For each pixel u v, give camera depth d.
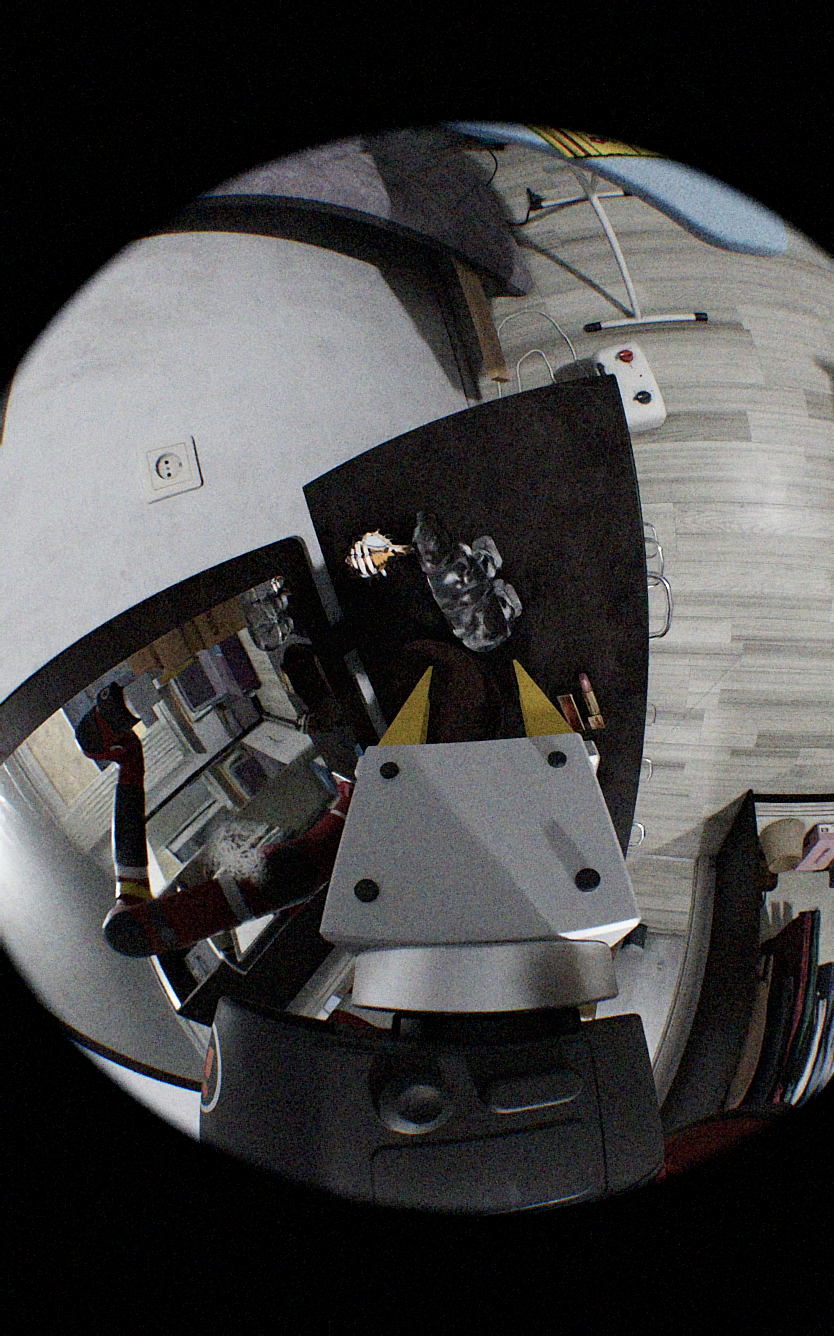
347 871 0.073
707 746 1.187
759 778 1.120
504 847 0.078
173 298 0.133
